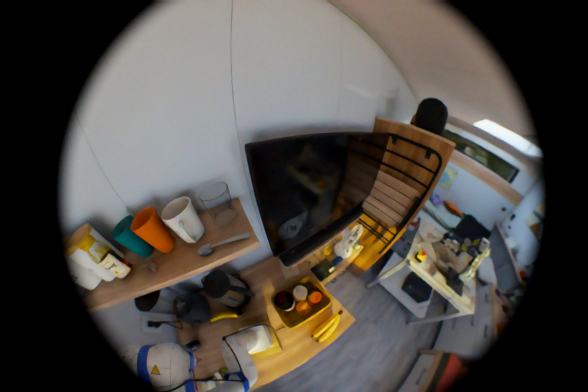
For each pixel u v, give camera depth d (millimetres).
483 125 516
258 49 185
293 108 347
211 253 230
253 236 279
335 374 461
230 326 364
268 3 96
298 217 403
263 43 179
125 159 122
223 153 300
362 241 1117
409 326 702
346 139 344
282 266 668
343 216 768
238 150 323
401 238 1397
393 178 655
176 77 125
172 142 197
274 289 557
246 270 628
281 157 252
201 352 212
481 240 321
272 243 393
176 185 249
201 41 104
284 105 326
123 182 133
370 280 1300
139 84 75
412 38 178
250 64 203
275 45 196
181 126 194
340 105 442
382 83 504
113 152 92
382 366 428
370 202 871
